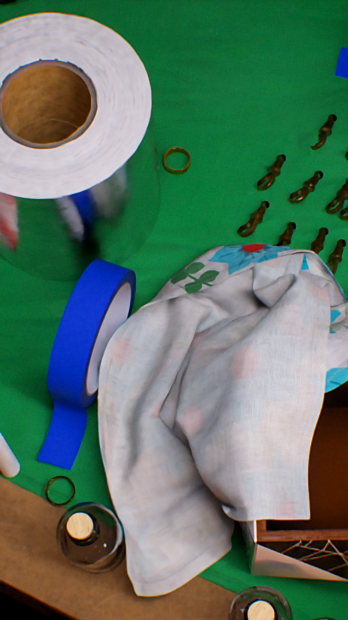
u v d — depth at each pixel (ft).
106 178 2.545
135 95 2.614
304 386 2.437
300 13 3.203
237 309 2.880
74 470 2.790
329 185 3.024
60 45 2.663
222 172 3.046
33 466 2.797
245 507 2.375
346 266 2.946
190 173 3.047
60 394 2.667
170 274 2.953
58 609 2.688
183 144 3.077
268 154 3.059
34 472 2.792
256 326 2.534
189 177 3.043
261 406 2.416
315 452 2.775
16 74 2.644
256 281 2.790
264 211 2.980
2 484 2.789
